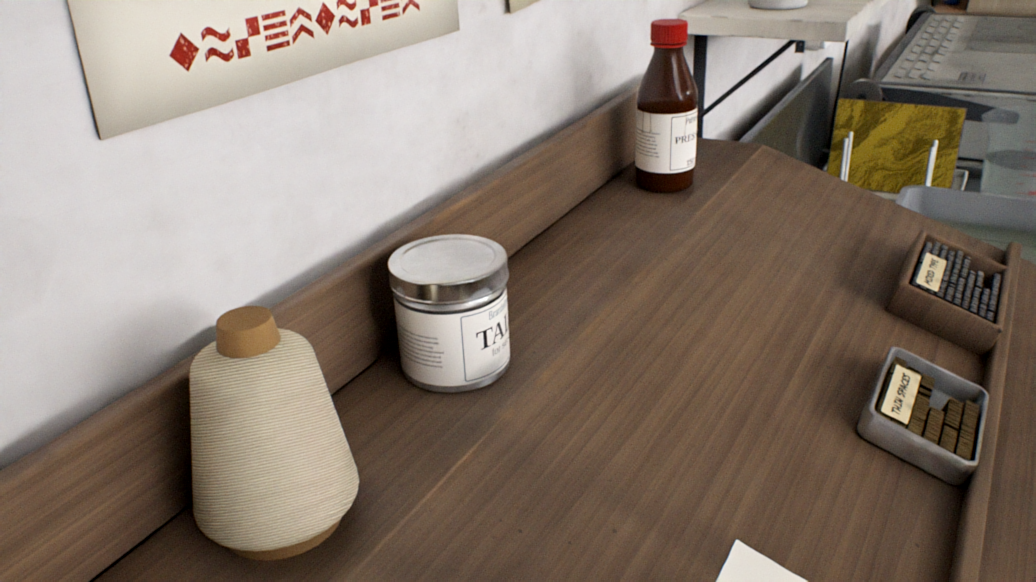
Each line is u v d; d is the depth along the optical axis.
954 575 0.484
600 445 0.516
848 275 0.753
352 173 0.576
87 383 0.430
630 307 0.638
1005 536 0.532
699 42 1.108
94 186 0.415
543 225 0.755
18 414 0.401
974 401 0.622
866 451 0.568
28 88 0.379
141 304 0.450
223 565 0.417
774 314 0.675
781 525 0.497
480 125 0.704
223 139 0.477
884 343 0.678
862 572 0.483
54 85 0.389
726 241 0.752
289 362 0.396
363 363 0.565
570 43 0.815
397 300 0.533
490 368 0.542
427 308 0.516
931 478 0.561
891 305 0.713
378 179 0.601
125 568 0.418
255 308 0.406
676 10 1.038
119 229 0.431
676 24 0.772
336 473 0.418
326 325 0.526
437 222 0.611
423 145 0.640
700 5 1.085
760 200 0.832
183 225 0.464
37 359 0.405
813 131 1.590
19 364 0.397
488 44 0.693
